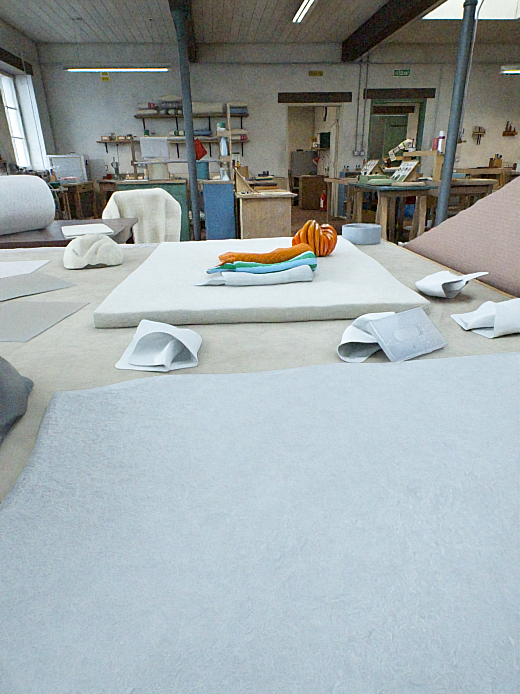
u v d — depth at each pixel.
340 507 0.288
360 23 6.613
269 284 0.753
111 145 7.918
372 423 0.376
